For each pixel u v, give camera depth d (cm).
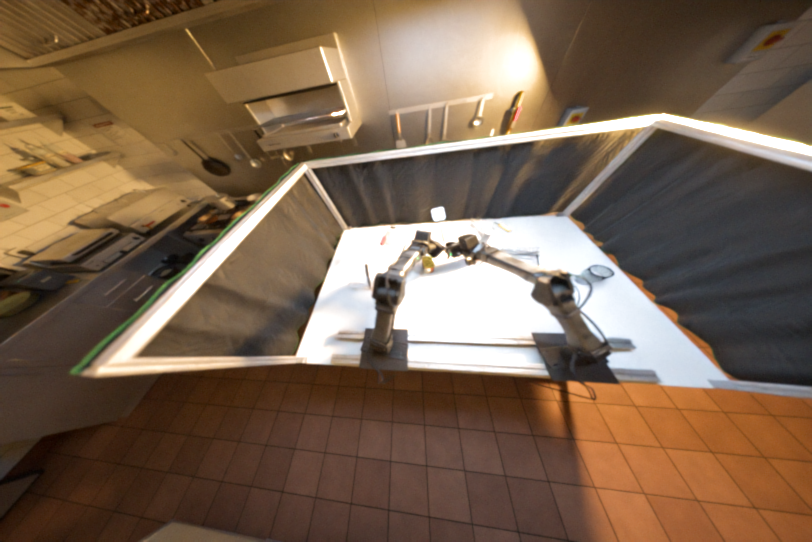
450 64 104.8
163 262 187.8
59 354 111.9
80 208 151.0
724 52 97.4
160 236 157.9
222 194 181.6
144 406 142.9
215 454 117.6
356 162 87.1
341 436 114.9
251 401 134.8
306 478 104.9
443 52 100.7
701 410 101.2
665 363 60.7
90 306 123.5
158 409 140.0
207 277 46.1
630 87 111.0
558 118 126.6
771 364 49.8
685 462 90.5
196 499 105.5
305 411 126.3
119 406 132.2
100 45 96.8
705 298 61.4
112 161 163.3
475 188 102.9
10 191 117.7
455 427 110.4
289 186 77.3
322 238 107.6
